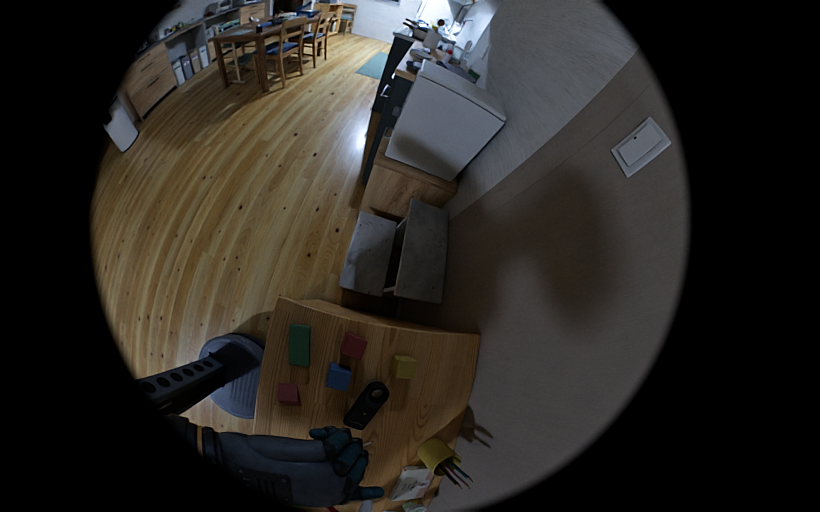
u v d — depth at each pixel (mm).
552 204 315
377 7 2495
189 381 215
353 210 1228
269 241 972
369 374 292
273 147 1235
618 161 155
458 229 703
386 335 339
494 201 533
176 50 778
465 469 152
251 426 432
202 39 1028
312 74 1817
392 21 2789
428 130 596
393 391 286
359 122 1617
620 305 115
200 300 665
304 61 1944
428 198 877
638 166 113
